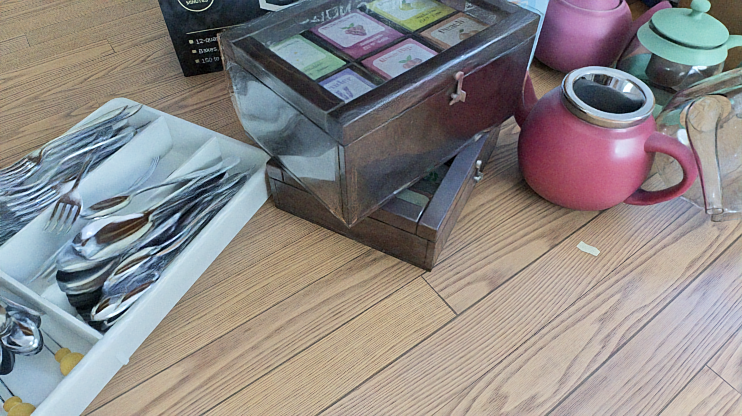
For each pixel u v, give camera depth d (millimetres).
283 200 533
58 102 691
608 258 503
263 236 526
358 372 425
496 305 468
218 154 572
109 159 535
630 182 482
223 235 500
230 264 502
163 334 451
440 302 471
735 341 439
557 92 504
